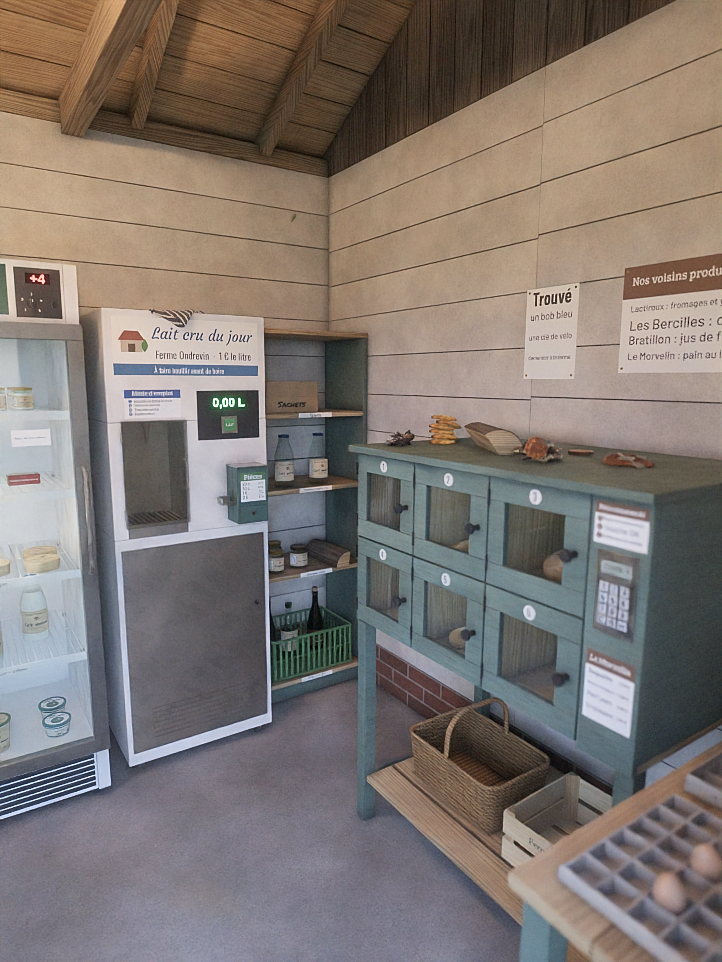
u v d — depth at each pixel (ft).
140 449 7.935
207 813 7.106
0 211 7.679
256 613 8.406
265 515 7.876
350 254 9.739
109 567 7.640
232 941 5.462
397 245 8.743
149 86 7.847
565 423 6.628
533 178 6.688
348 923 5.657
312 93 8.933
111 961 5.254
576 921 2.741
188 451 7.589
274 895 5.966
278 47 8.109
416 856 6.473
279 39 8.007
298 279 10.038
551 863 3.079
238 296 9.527
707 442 5.394
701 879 2.875
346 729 8.856
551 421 6.780
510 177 6.950
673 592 3.974
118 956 5.302
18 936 5.479
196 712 8.118
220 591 8.070
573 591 4.278
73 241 8.176
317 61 8.109
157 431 8.023
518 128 6.796
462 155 7.538
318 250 10.162
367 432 9.768
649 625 3.869
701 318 5.336
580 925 2.720
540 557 5.290
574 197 6.285
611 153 5.901
